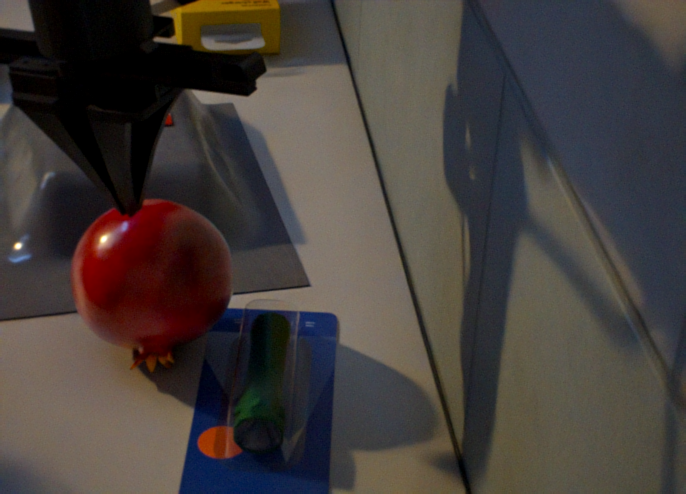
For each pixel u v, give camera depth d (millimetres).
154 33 650
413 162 825
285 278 839
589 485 481
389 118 916
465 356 688
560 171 505
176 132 906
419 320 810
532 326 552
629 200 428
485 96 625
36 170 870
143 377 751
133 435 710
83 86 647
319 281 839
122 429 713
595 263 465
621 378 441
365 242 880
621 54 432
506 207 591
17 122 954
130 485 677
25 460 691
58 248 844
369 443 711
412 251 839
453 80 697
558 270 511
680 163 384
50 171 852
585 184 474
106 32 627
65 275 832
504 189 593
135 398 736
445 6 713
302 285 833
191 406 731
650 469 417
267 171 956
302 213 908
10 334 781
